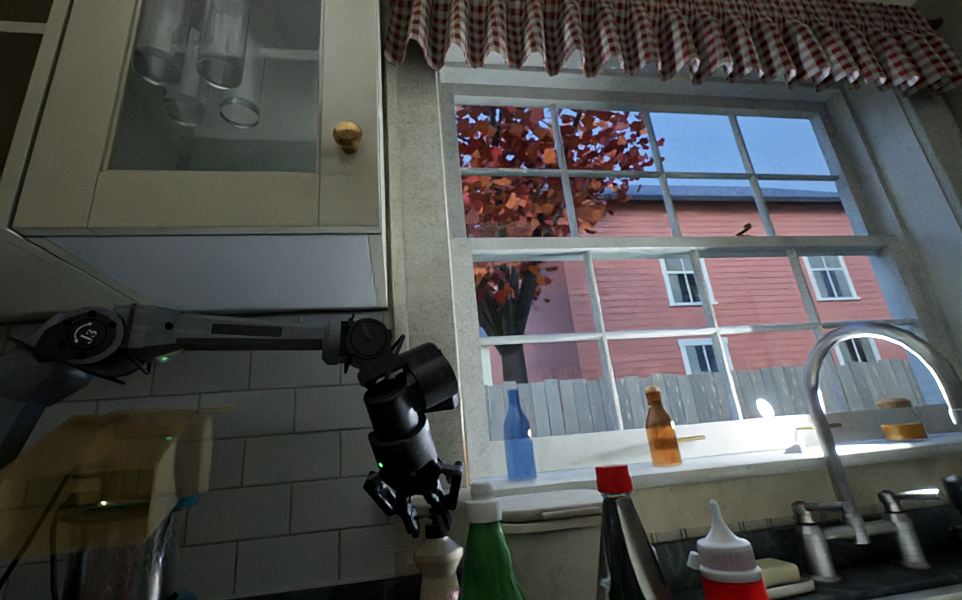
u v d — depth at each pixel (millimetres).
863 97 1322
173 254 536
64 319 426
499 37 960
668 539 761
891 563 761
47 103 503
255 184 507
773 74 1094
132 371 497
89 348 426
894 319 1150
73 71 520
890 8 1230
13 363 410
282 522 682
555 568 484
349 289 700
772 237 1163
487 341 969
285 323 512
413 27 911
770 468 787
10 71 591
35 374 410
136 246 509
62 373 430
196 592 638
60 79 515
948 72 1122
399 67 973
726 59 1025
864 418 1030
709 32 1067
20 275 555
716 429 969
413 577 674
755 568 353
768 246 1153
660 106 1317
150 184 489
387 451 517
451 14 970
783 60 1073
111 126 509
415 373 533
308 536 681
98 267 553
